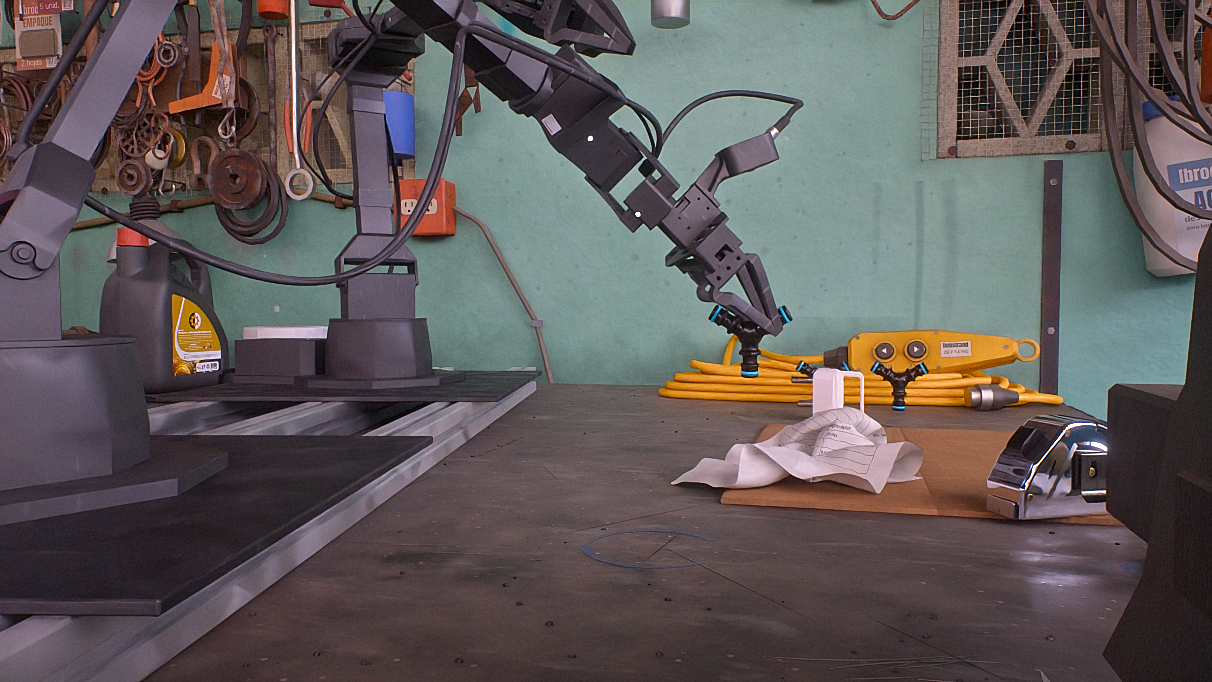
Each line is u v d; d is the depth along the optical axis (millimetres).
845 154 1544
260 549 387
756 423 1099
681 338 1630
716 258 736
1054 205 1462
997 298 1494
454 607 437
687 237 794
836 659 372
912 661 370
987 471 761
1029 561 513
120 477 480
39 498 430
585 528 588
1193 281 1422
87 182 497
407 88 1736
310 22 1794
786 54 1562
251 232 1753
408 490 711
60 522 420
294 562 498
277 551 479
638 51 1626
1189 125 1195
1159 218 1335
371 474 537
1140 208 1278
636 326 1650
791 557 520
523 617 423
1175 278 1428
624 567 502
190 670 364
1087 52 1456
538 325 1675
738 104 1586
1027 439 599
